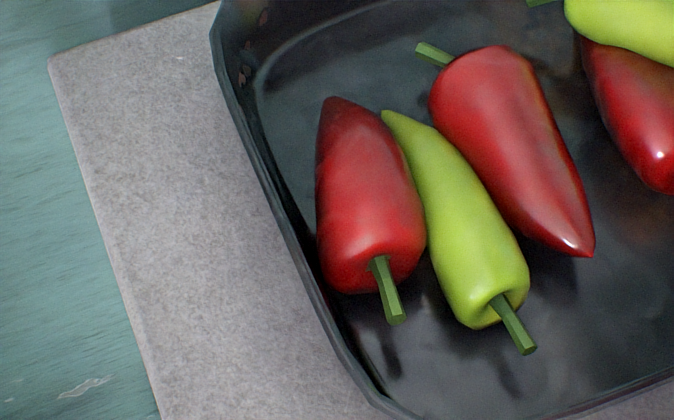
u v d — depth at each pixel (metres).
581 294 0.449
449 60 0.485
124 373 0.929
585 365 0.432
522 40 0.520
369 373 0.432
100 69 0.523
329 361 0.439
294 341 0.444
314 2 0.519
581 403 0.379
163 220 0.477
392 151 0.444
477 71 0.457
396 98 0.505
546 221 0.432
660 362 0.432
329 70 0.515
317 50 0.522
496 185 0.443
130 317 0.456
